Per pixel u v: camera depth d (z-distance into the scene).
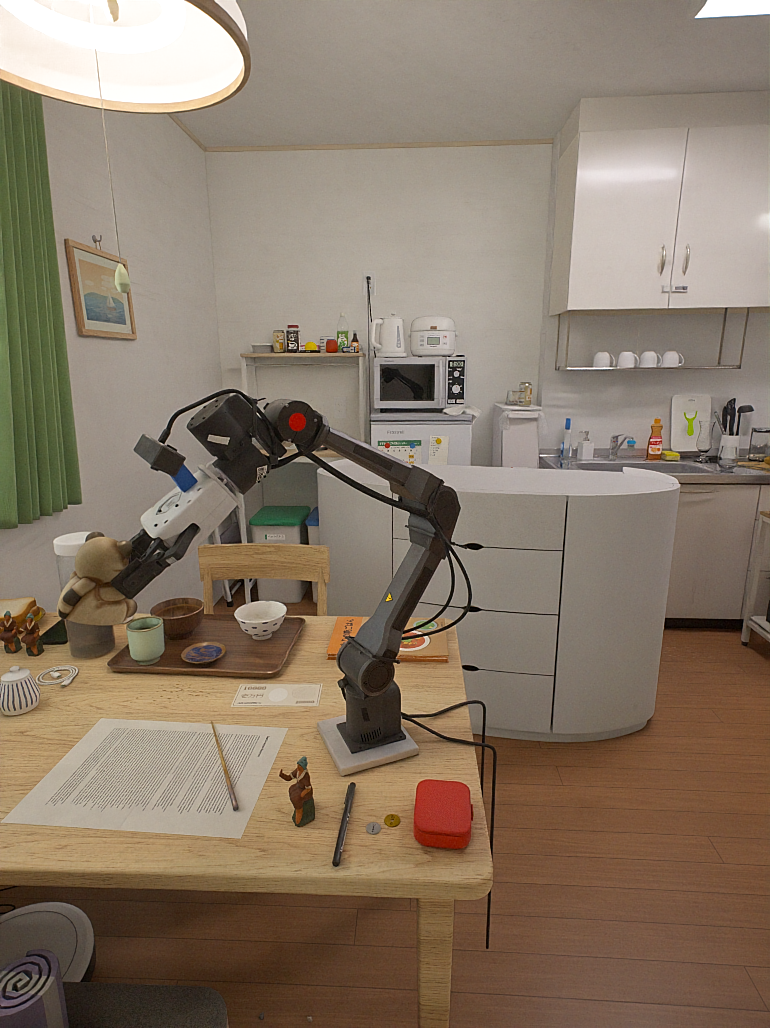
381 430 2.775
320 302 3.218
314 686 1.126
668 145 2.528
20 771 0.901
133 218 2.302
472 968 1.303
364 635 0.933
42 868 0.730
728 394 3.114
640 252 2.632
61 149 1.840
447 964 0.786
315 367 3.303
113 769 0.902
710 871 1.548
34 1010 0.709
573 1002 1.236
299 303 3.225
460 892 0.706
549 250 3.022
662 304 2.680
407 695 1.095
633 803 1.780
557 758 1.980
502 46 2.109
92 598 0.666
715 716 2.213
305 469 3.448
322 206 3.102
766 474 2.664
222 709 1.055
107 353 2.109
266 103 2.551
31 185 1.513
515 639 1.968
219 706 1.064
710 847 1.623
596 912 1.433
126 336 2.198
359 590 2.145
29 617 1.245
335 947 1.350
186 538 0.678
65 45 0.975
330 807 0.822
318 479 2.240
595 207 2.598
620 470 3.061
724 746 2.043
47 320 1.593
